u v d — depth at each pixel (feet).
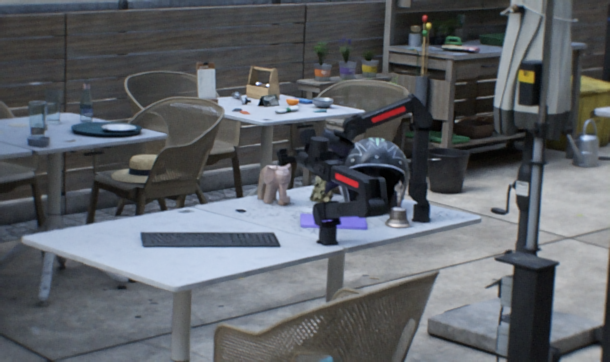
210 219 16.317
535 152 15.866
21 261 23.556
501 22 36.313
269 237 15.396
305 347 12.867
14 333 19.795
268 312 21.312
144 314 20.939
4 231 25.473
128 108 27.739
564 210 29.340
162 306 21.379
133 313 20.964
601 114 18.363
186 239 15.142
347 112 24.814
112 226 15.776
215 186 29.757
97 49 26.954
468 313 20.745
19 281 22.375
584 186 31.941
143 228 15.747
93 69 26.956
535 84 15.725
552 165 34.337
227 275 14.005
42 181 26.507
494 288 23.186
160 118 24.308
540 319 14.606
